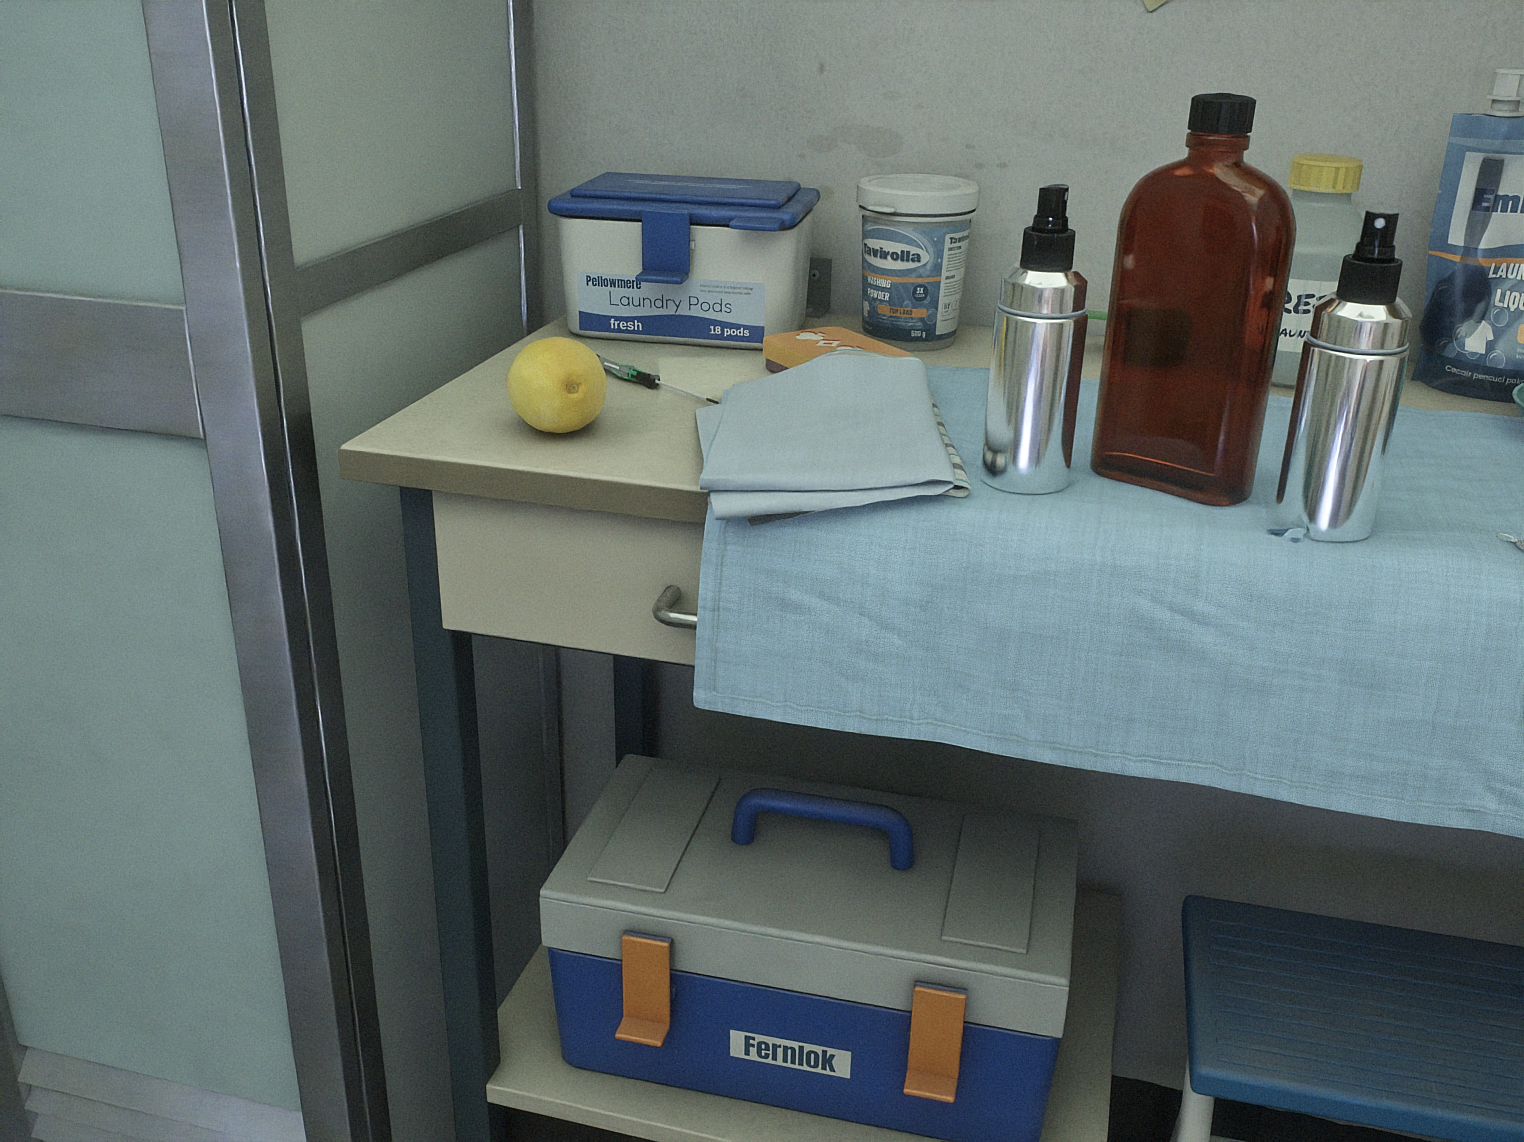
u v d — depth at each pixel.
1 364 0.915
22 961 1.153
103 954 1.123
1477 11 0.997
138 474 0.930
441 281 1.086
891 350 0.994
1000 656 0.769
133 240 0.862
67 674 1.017
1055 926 1.008
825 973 1.002
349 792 1.041
